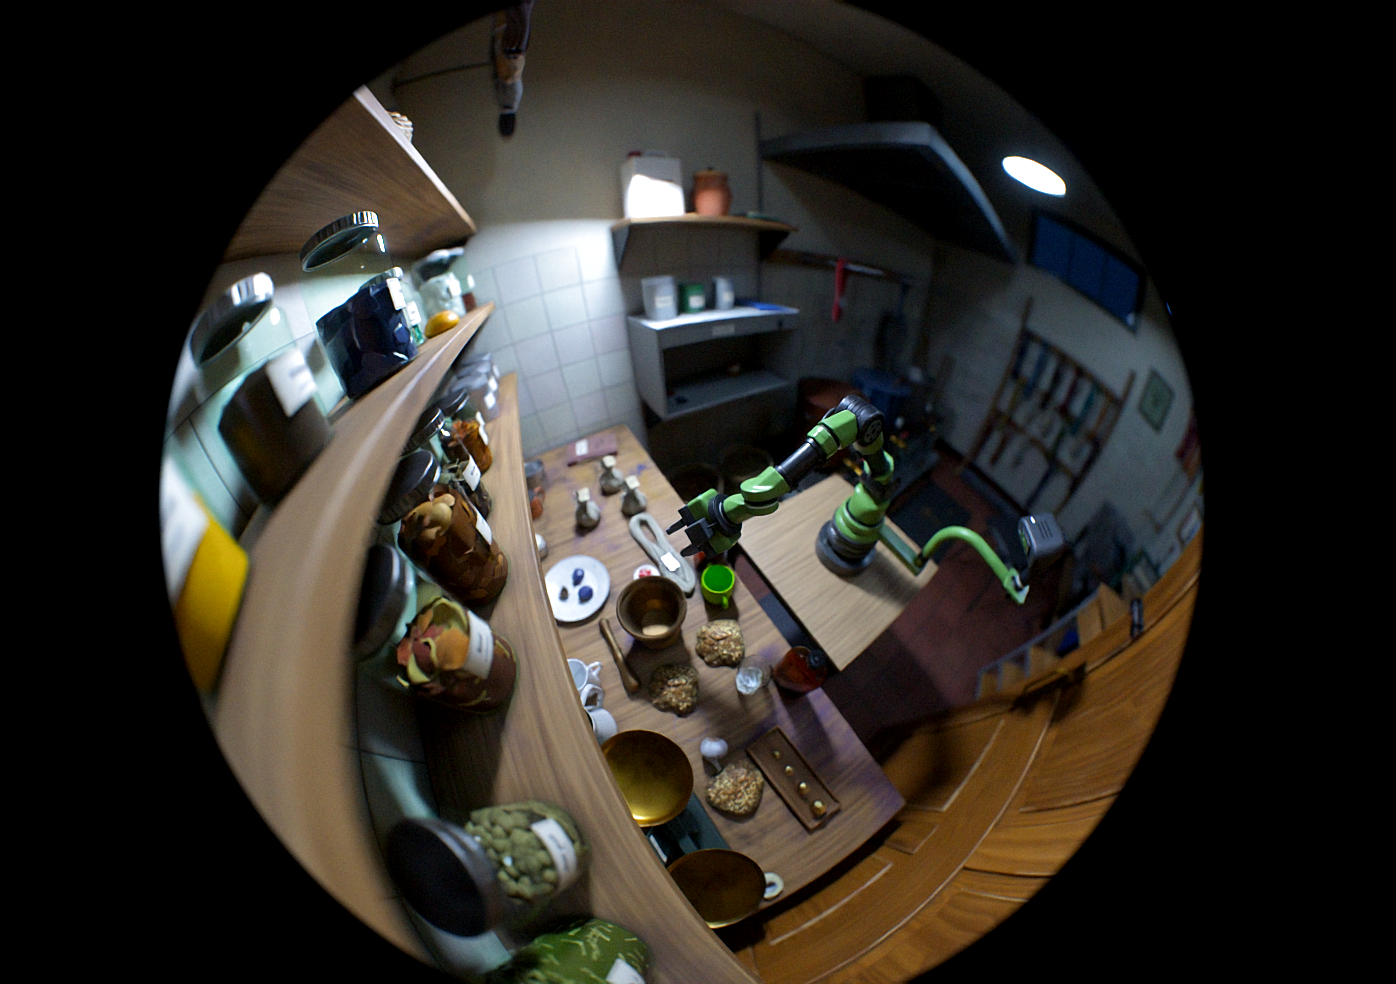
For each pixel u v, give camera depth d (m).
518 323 0.860
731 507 0.442
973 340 1.687
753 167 0.747
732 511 0.442
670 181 0.612
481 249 0.620
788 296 1.285
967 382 1.937
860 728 1.057
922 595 1.490
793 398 1.806
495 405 0.700
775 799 0.403
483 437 0.505
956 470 2.203
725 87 0.414
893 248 1.283
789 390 1.741
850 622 0.643
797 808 0.376
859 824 0.321
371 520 0.086
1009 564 1.059
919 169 0.390
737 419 1.695
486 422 0.678
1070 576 1.061
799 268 1.191
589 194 0.653
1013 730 0.277
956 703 0.989
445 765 0.184
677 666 0.603
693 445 1.664
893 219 1.113
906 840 0.253
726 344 1.319
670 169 0.581
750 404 1.667
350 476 0.077
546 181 0.556
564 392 1.126
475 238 0.582
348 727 0.110
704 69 0.328
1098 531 0.765
